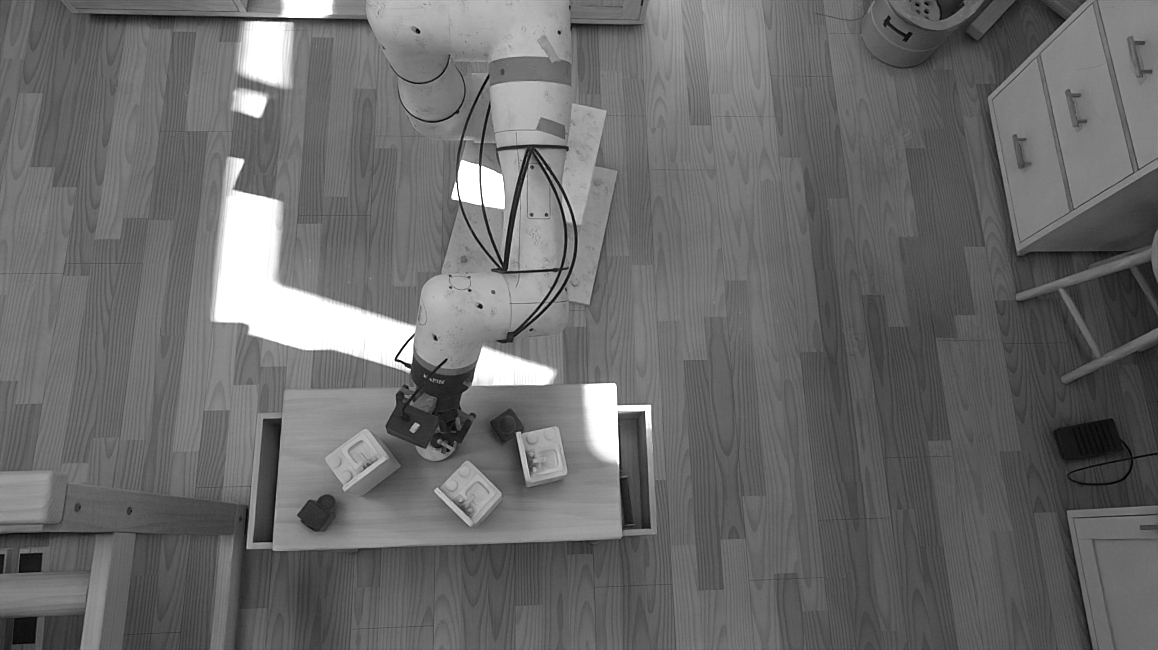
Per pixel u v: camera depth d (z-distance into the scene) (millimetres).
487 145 1737
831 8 2389
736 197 2189
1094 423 2031
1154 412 2109
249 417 1922
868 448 2021
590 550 1898
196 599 1801
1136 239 2082
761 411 2026
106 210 2038
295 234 2060
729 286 2114
